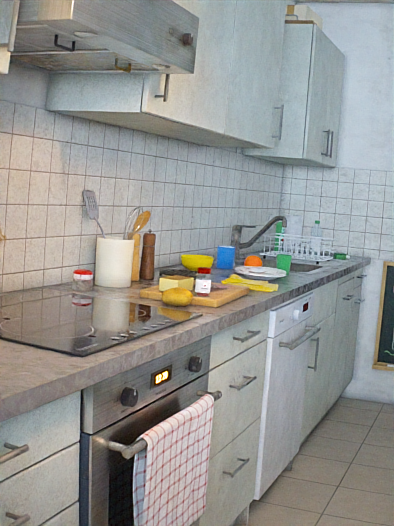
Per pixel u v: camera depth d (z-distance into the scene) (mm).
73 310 1690
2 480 1041
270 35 2838
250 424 2319
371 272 4227
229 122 2492
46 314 1602
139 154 2567
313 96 3597
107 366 1273
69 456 1228
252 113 2718
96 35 1392
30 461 1107
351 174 4251
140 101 1887
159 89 1945
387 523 2521
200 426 1632
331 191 4290
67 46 1554
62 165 2093
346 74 4262
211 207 3298
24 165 1908
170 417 1502
